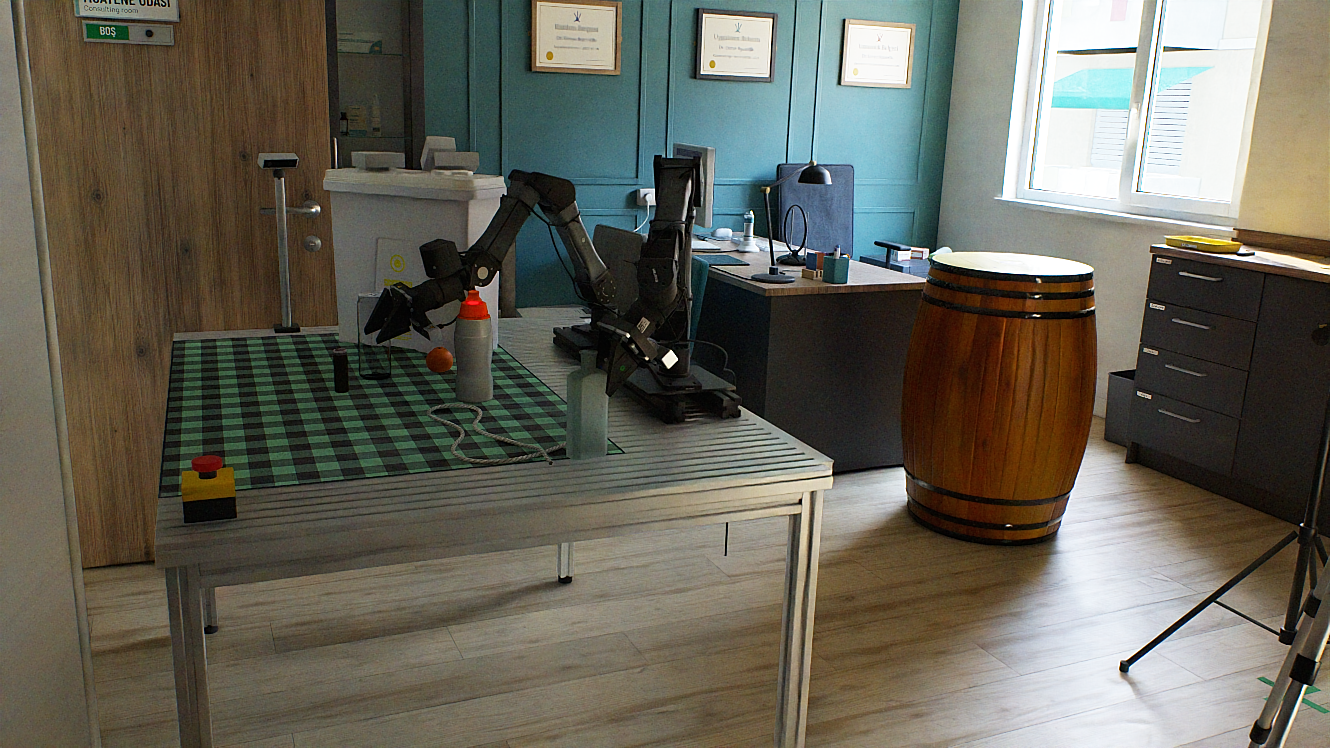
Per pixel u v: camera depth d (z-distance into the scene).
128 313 3.018
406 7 4.574
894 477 4.186
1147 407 4.317
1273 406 3.813
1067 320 3.367
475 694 2.562
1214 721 2.554
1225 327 3.968
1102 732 2.493
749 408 4.093
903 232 6.052
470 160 2.470
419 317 2.164
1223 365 3.988
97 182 2.912
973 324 3.400
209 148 2.995
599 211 5.282
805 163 5.569
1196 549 3.582
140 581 3.083
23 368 1.236
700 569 3.296
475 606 3.005
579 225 2.401
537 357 2.514
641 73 5.202
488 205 2.445
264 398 2.099
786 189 5.540
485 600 3.043
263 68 2.997
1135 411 4.374
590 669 2.693
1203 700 2.646
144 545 3.185
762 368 3.979
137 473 3.129
